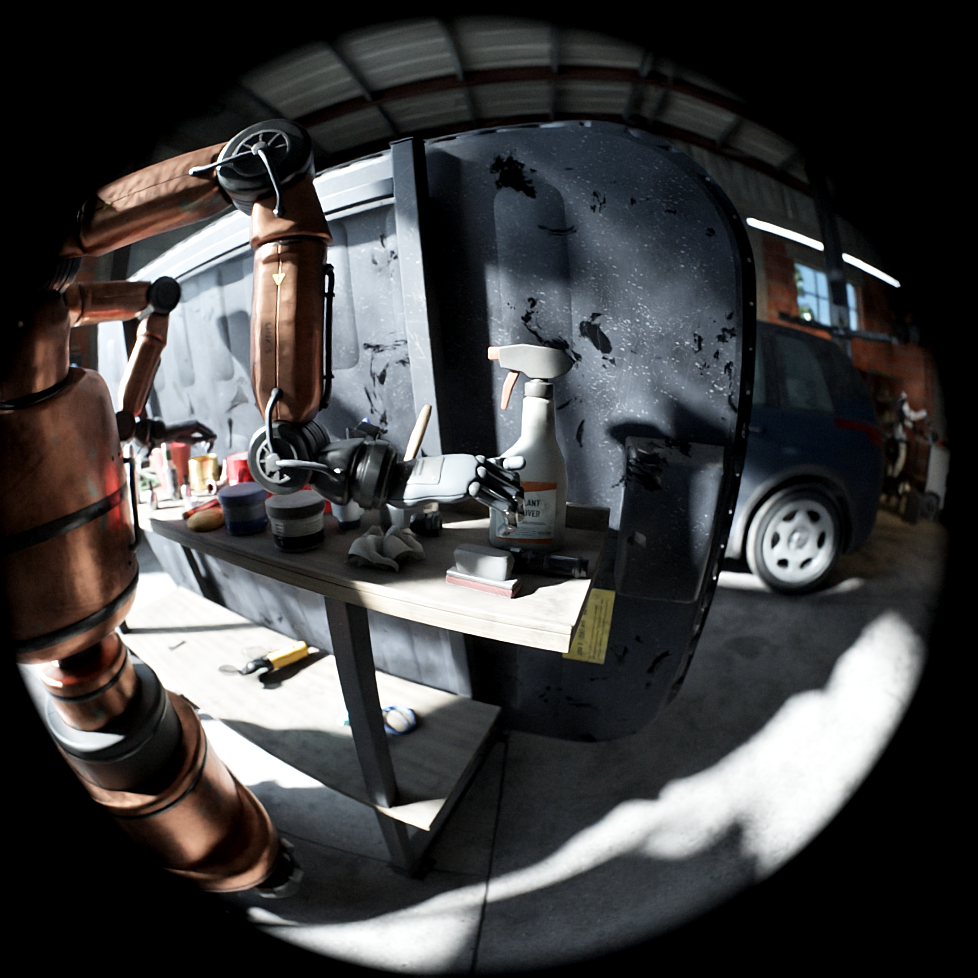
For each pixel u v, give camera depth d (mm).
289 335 347
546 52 2771
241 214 686
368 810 954
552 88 3477
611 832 858
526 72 3176
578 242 531
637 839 816
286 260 325
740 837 713
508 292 600
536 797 1018
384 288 668
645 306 540
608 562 748
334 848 808
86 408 383
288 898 602
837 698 1121
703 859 685
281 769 1055
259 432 364
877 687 1072
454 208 565
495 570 463
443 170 537
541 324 606
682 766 1052
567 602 450
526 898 675
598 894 659
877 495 1632
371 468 384
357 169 574
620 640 816
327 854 778
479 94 3794
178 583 1567
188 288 825
